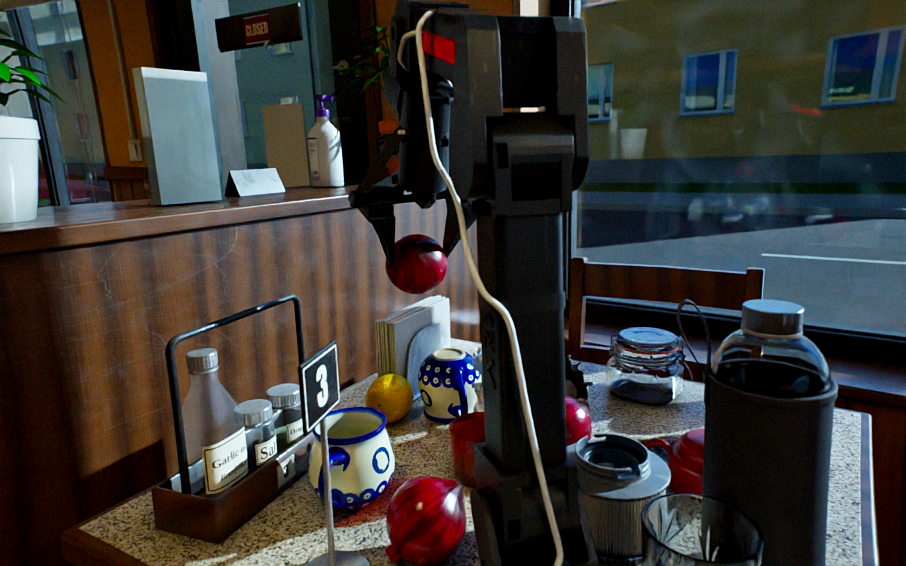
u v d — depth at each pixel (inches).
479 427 29.76
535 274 16.64
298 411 31.22
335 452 24.51
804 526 18.94
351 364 49.19
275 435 27.91
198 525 24.06
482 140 15.50
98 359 33.06
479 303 17.84
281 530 24.56
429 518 21.02
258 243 40.73
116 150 106.62
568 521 17.84
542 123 16.18
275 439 27.85
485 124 15.49
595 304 69.25
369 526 24.56
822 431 18.52
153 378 35.63
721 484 19.79
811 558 19.25
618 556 22.18
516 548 17.70
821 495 19.02
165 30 93.63
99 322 32.92
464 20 15.21
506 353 16.75
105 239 32.42
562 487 17.96
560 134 16.17
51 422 31.58
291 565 22.53
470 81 15.27
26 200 32.94
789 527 18.90
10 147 31.70
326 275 46.04
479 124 15.44
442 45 19.40
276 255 42.03
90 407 32.98
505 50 16.20
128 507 26.70
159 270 35.33
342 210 46.86
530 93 16.84
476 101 15.36
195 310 37.40
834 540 23.32
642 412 33.87
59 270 31.18
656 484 22.16
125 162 105.83
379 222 25.77
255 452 29.88
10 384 30.04
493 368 17.39
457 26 15.73
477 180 15.78
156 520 24.93
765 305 19.44
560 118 16.46
